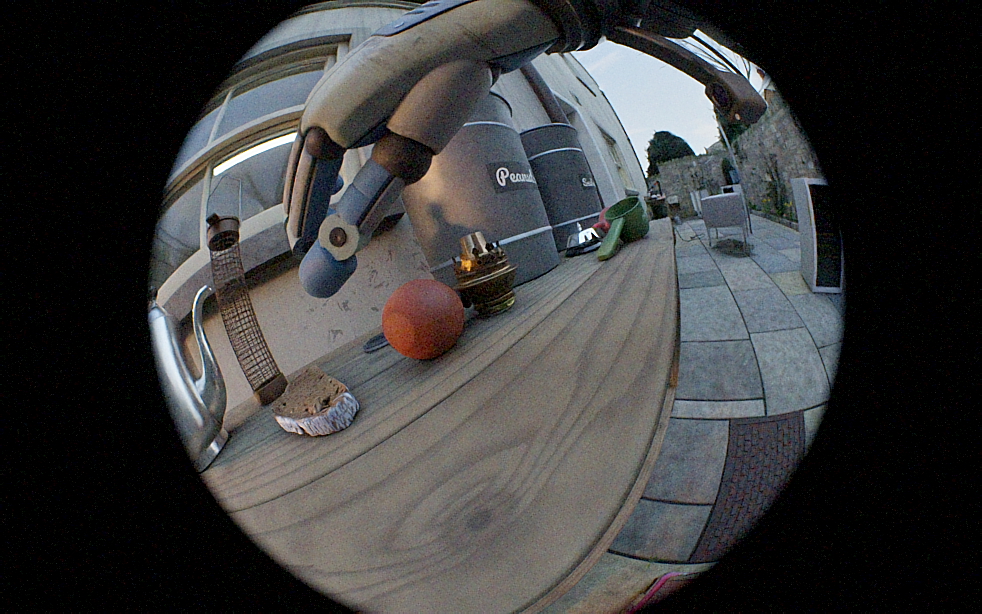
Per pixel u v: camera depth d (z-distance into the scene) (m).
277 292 0.291
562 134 0.419
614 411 0.056
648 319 0.096
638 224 0.286
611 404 0.059
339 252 0.050
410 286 0.135
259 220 0.232
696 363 0.754
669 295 0.107
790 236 0.797
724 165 3.238
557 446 0.052
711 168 3.869
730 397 0.454
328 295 0.056
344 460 0.062
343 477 0.050
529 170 0.302
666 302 0.102
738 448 0.247
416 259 0.522
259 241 0.232
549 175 0.448
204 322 0.133
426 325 0.124
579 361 0.090
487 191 0.260
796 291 0.409
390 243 0.478
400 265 0.493
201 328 0.058
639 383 0.062
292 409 0.090
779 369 0.297
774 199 1.363
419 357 0.134
